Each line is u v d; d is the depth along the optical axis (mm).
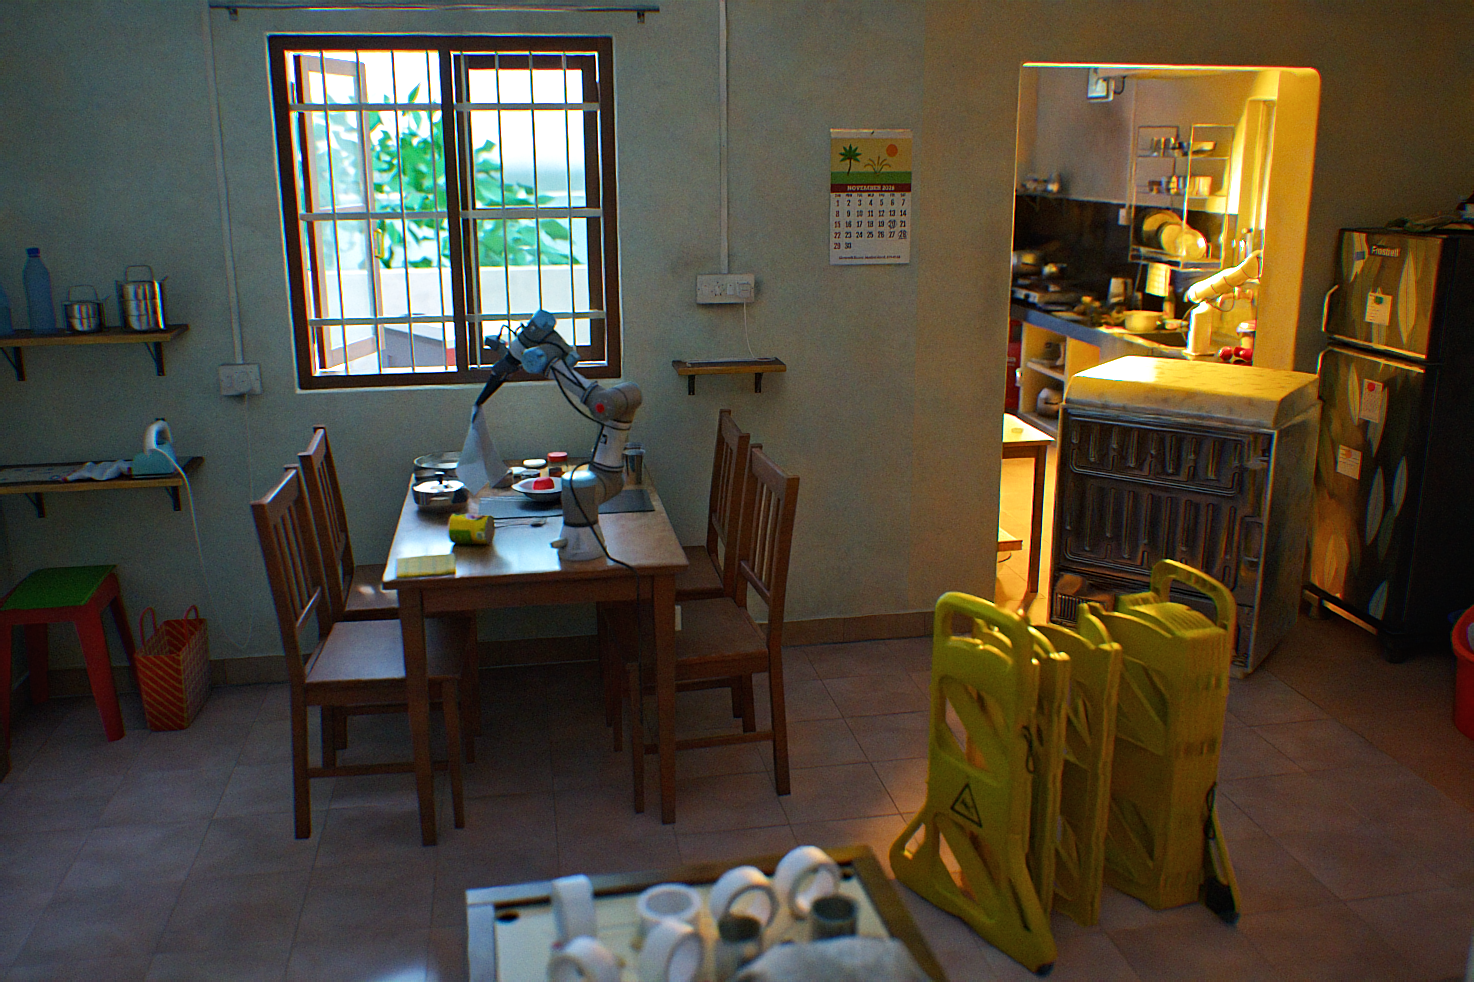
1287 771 3685
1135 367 4668
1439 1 4465
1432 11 4469
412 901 3064
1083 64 4303
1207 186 6714
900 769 3716
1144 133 7558
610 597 3232
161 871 3185
